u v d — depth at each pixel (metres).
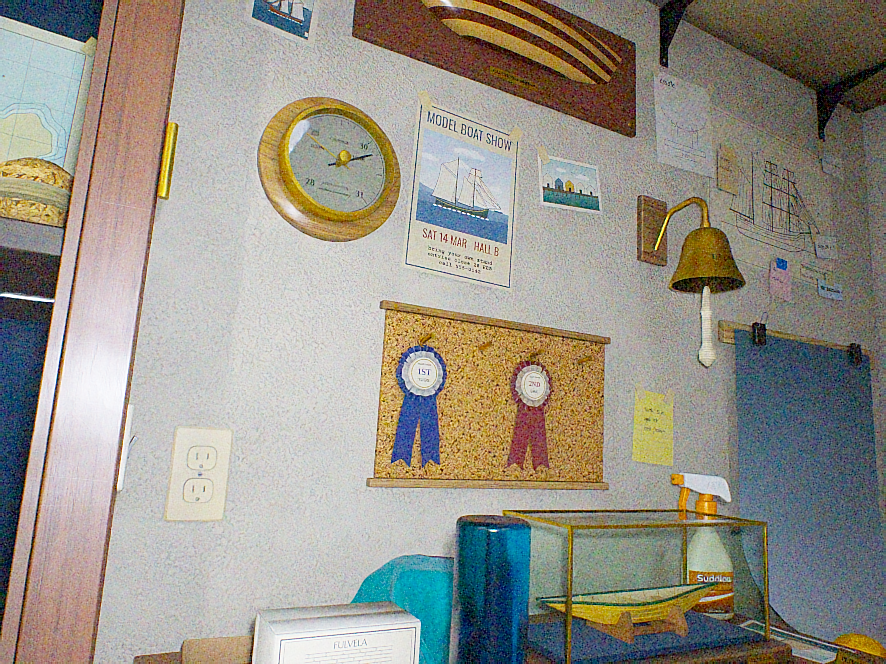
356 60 0.947
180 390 0.773
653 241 1.196
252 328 0.824
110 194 0.381
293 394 0.841
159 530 0.743
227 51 0.852
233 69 0.853
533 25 1.049
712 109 1.360
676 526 0.764
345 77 0.935
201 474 0.766
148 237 0.390
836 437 1.396
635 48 1.239
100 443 0.363
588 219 1.142
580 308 1.107
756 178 1.408
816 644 0.883
